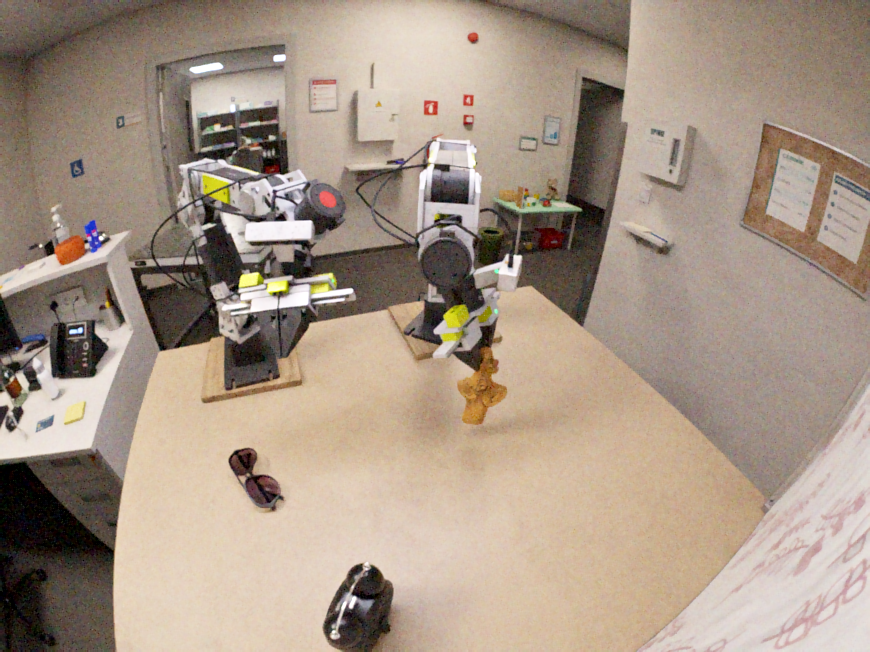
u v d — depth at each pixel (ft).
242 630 1.047
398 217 11.368
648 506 1.682
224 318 2.233
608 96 13.601
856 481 0.444
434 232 1.493
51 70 3.948
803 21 1.704
